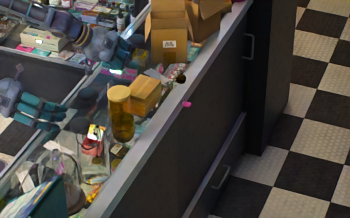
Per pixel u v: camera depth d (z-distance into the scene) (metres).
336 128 4.240
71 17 2.734
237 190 3.879
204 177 3.542
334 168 3.983
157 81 2.839
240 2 3.435
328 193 3.838
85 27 2.767
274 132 4.229
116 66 2.853
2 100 2.637
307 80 4.604
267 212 3.750
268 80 3.811
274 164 4.023
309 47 4.887
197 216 3.500
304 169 3.985
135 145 2.679
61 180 2.247
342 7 5.280
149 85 2.820
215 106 3.433
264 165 4.019
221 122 3.593
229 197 3.841
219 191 3.775
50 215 2.229
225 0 3.417
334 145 4.127
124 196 2.587
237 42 3.531
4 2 2.665
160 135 2.760
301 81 4.597
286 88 4.305
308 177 3.936
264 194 3.849
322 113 4.349
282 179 3.931
